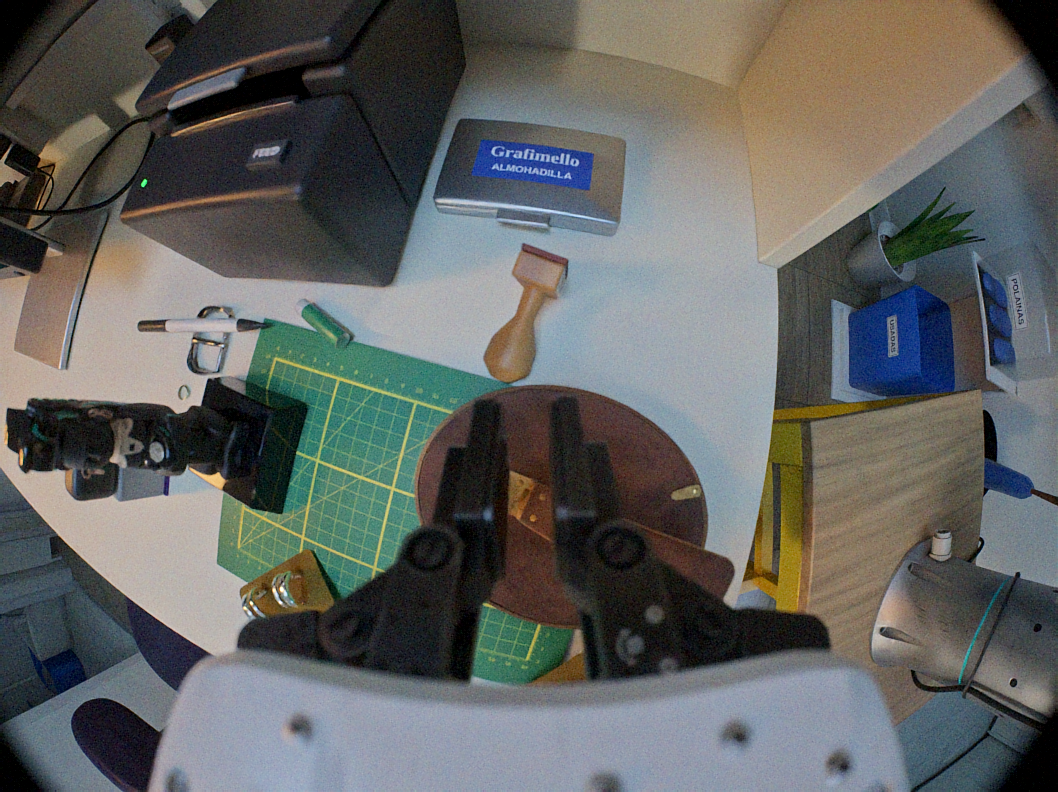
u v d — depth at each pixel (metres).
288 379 0.203
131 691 0.610
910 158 0.079
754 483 0.198
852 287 0.979
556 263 0.159
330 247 0.148
